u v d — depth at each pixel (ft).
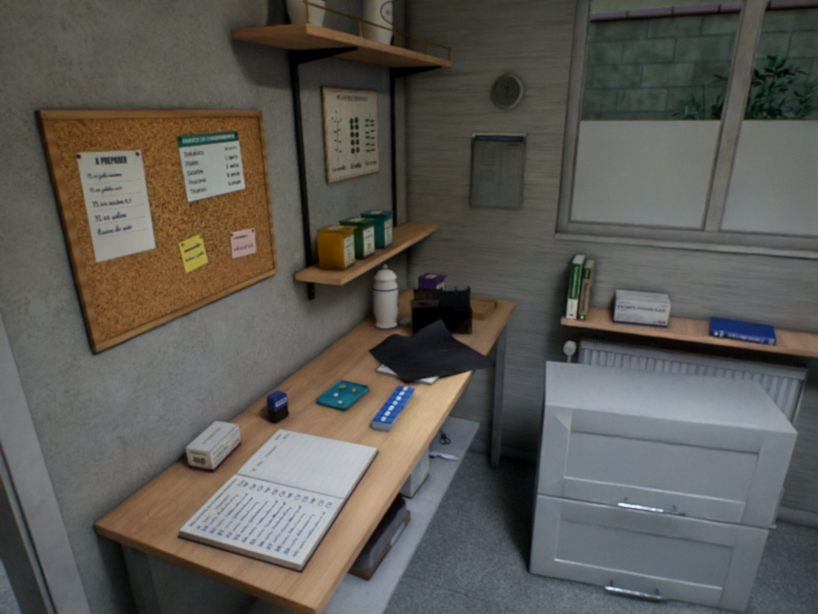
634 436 5.789
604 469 6.041
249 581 3.240
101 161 3.394
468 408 9.086
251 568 3.334
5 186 2.931
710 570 6.153
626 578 6.454
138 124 3.613
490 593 6.524
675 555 6.199
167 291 4.033
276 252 5.322
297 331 5.861
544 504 6.378
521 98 7.101
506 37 6.965
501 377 8.258
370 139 6.813
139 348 3.914
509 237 7.831
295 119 5.304
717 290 6.984
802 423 7.113
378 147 7.056
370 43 4.991
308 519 3.662
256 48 4.670
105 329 3.578
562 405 5.897
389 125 7.357
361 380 5.683
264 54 4.778
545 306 7.965
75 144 3.223
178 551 3.469
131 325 3.769
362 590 5.725
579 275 7.034
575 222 7.556
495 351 8.532
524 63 6.984
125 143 3.540
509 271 8.003
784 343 6.426
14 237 3.009
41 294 3.193
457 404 9.146
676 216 7.052
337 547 3.490
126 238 3.638
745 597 6.138
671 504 5.962
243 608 5.566
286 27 4.098
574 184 7.416
